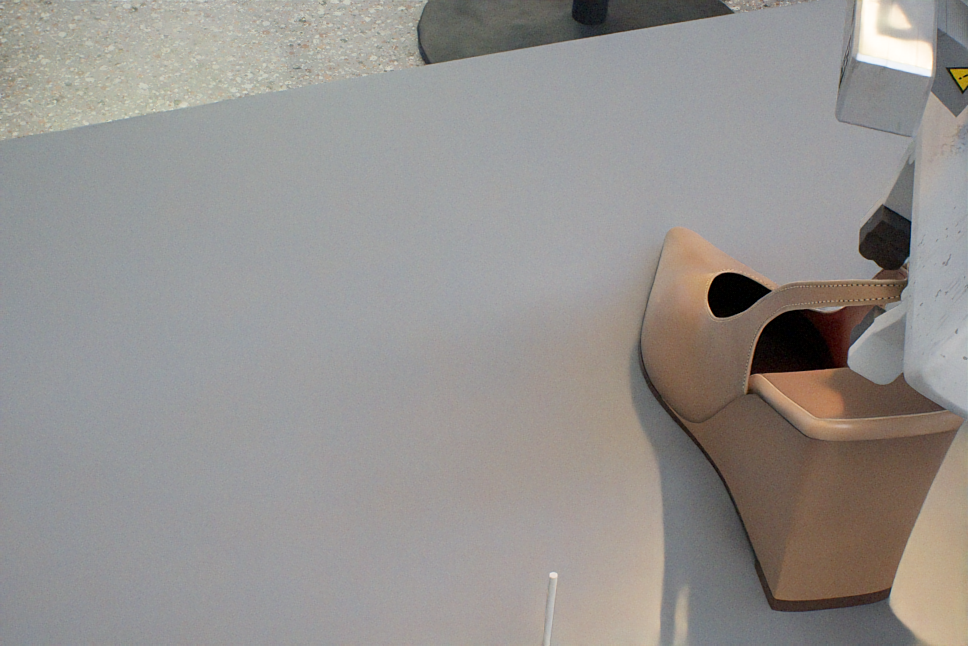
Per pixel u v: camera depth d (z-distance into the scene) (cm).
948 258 60.8
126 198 91.1
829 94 101.8
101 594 72.6
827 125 99.6
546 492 78.3
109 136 94.8
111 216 90.0
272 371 82.7
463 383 82.9
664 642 72.6
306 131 96.1
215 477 77.7
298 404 81.2
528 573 74.9
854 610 74.4
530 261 89.5
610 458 80.0
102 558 73.9
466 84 100.2
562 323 86.3
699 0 260.3
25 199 90.6
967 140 64.2
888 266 71.8
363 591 73.6
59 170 92.4
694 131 98.3
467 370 83.5
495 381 83.1
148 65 242.7
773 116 99.9
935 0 61.6
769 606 74.3
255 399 81.3
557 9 253.4
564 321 86.4
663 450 80.5
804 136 98.7
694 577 75.3
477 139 96.5
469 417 81.3
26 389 80.8
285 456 78.8
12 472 77.1
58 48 244.5
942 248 61.6
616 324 86.5
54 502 76.0
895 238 71.2
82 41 246.0
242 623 72.0
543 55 102.8
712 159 96.6
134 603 72.3
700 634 73.1
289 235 89.8
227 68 243.2
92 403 80.4
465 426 80.9
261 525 75.8
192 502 76.5
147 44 246.3
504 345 84.9
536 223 91.7
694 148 97.2
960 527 78.2
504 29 250.0
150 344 83.4
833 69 103.7
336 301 86.4
